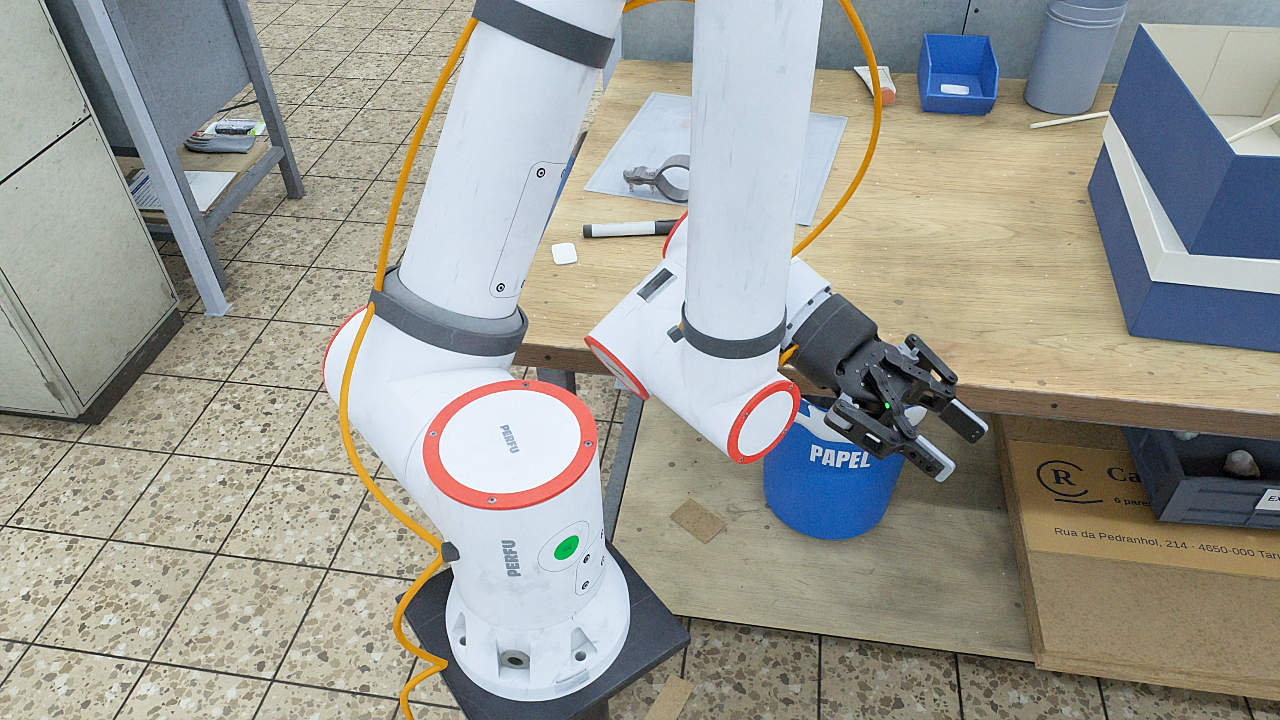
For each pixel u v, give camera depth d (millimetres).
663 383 751
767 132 555
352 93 3526
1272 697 1384
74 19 1978
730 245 611
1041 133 1405
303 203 2925
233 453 2105
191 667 1697
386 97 3494
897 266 1152
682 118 1465
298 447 2115
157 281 2326
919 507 1681
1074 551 1528
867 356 776
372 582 1831
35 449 2128
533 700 687
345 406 630
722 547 1622
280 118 2787
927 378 770
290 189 2927
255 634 1747
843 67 1638
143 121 2121
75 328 2064
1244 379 984
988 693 1627
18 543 1922
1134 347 1027
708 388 703
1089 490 1626
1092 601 1456
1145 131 1078
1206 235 935
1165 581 1481
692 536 1642
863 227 1220
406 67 3698
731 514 1678
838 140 1399
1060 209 1243
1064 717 1591
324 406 2217
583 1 576
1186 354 1016
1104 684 1635
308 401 2231
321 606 1791
